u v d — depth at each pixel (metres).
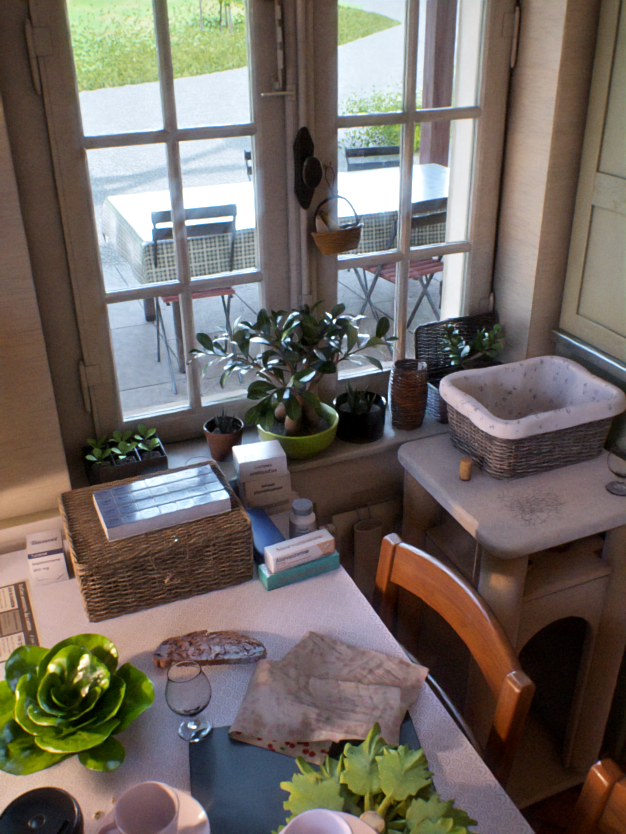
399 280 1.867
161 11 1.419
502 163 1.842
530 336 1.879
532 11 1.643
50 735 1.100
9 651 1.310
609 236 1.677
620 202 1.619
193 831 1.011
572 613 1.678
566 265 1.827
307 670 1.260
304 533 1.521
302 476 1.770
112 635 1.343
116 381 1.694
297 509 1.504
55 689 1.147
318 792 0.981
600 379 1.706
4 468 1.515
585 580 1.645
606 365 1.725
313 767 1.103
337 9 1.535
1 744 1.103
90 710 1.161
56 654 1.202
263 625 1.360
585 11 1.566
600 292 1.736
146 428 1.765
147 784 0.997
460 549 1.722
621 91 1.565
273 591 1.436
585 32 1.587
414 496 1.766
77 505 1.467
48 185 1.482
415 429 1.852
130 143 1.499
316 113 1.604
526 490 1.603
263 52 1.512
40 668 1.193
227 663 1.279
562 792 1.931
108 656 1.207
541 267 1.801
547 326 1.884
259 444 1.632
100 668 1.177
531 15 1.648
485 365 1.977
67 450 1.729
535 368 1.802
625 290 1.665
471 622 1.252
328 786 0.987
